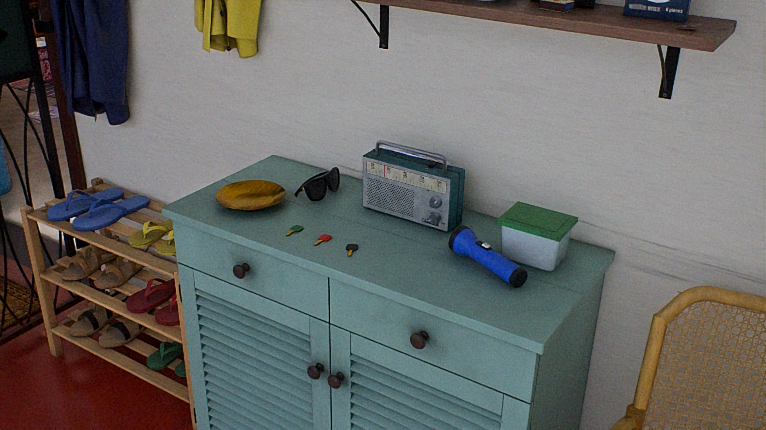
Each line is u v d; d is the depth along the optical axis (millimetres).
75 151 2669
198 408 2098
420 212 1750
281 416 1897
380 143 1761
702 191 1531
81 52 2305
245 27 1945
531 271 1588
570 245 1691
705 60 1438
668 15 1368
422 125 1844
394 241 1696
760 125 1427
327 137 2024
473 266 1602
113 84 2307
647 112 1534
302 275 1665
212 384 2035
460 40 1704
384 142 1754
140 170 2527
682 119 1501
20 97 5204
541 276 1570
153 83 2330
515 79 1665
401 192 1759
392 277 1558
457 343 1490
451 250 1663
